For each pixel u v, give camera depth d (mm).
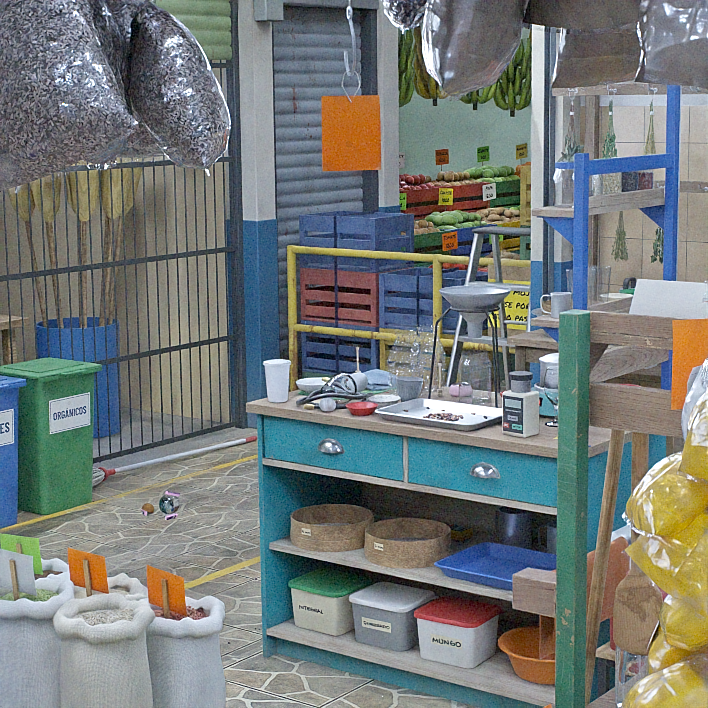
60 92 938
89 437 6947
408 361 8172
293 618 5131
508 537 4860
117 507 6926
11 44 951
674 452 5812
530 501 4341
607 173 4181
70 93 937
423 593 4912
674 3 980
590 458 4283
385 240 8268
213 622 3544
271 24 8309
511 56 1162
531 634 4733
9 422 6553
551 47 6371
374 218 8176
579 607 2485
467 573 4553
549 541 4792
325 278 8434
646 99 6351
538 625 5016
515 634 4706
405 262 8435
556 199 6502
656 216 4560
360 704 4651
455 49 1106
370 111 1772
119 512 6842
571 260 6598
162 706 3543
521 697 4455
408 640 4820
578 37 1284
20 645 3478
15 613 3446
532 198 6571
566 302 4219
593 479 4309
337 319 8418
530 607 2525
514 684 4533
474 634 4638
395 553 4709
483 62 1124
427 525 4943
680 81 993
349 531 4891
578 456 2436
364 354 8342
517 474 4354
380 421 4600
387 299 8196
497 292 4892
